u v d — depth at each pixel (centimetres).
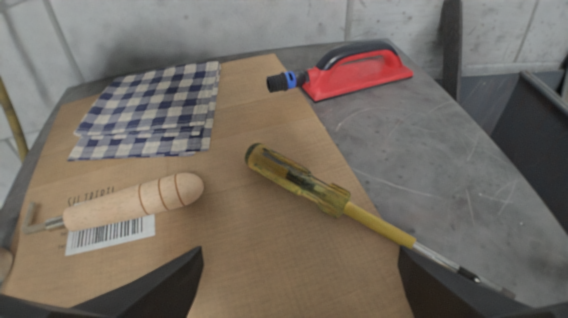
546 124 47.5
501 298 6.7
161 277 9.0
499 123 60.9
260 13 37.2
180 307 9.8
